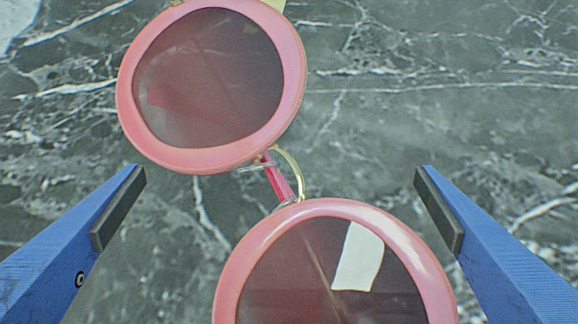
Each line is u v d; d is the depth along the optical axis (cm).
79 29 28.5
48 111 25.1
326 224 10.1
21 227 21.4
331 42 27.5
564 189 21.9
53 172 23.0
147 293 19.6
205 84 11.7
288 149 23.4
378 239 9.8
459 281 19.6
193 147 11.2
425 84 25.6
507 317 7.2
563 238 20.6
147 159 23.3
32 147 23.8
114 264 20.3
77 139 24.0
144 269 20.2
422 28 28.0
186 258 20.4
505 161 22.8
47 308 7.4
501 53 26.8
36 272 7.2
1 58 27.3
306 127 24.2
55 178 22.8
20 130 24.4
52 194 22.3
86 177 22.8
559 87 25.3
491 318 7.8
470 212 9.2
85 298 19.6
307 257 9.9
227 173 22.7
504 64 26.3
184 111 11.6
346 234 10.0
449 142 23.5
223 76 11.7
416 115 24.5
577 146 23.2
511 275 7.2
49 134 24.2
